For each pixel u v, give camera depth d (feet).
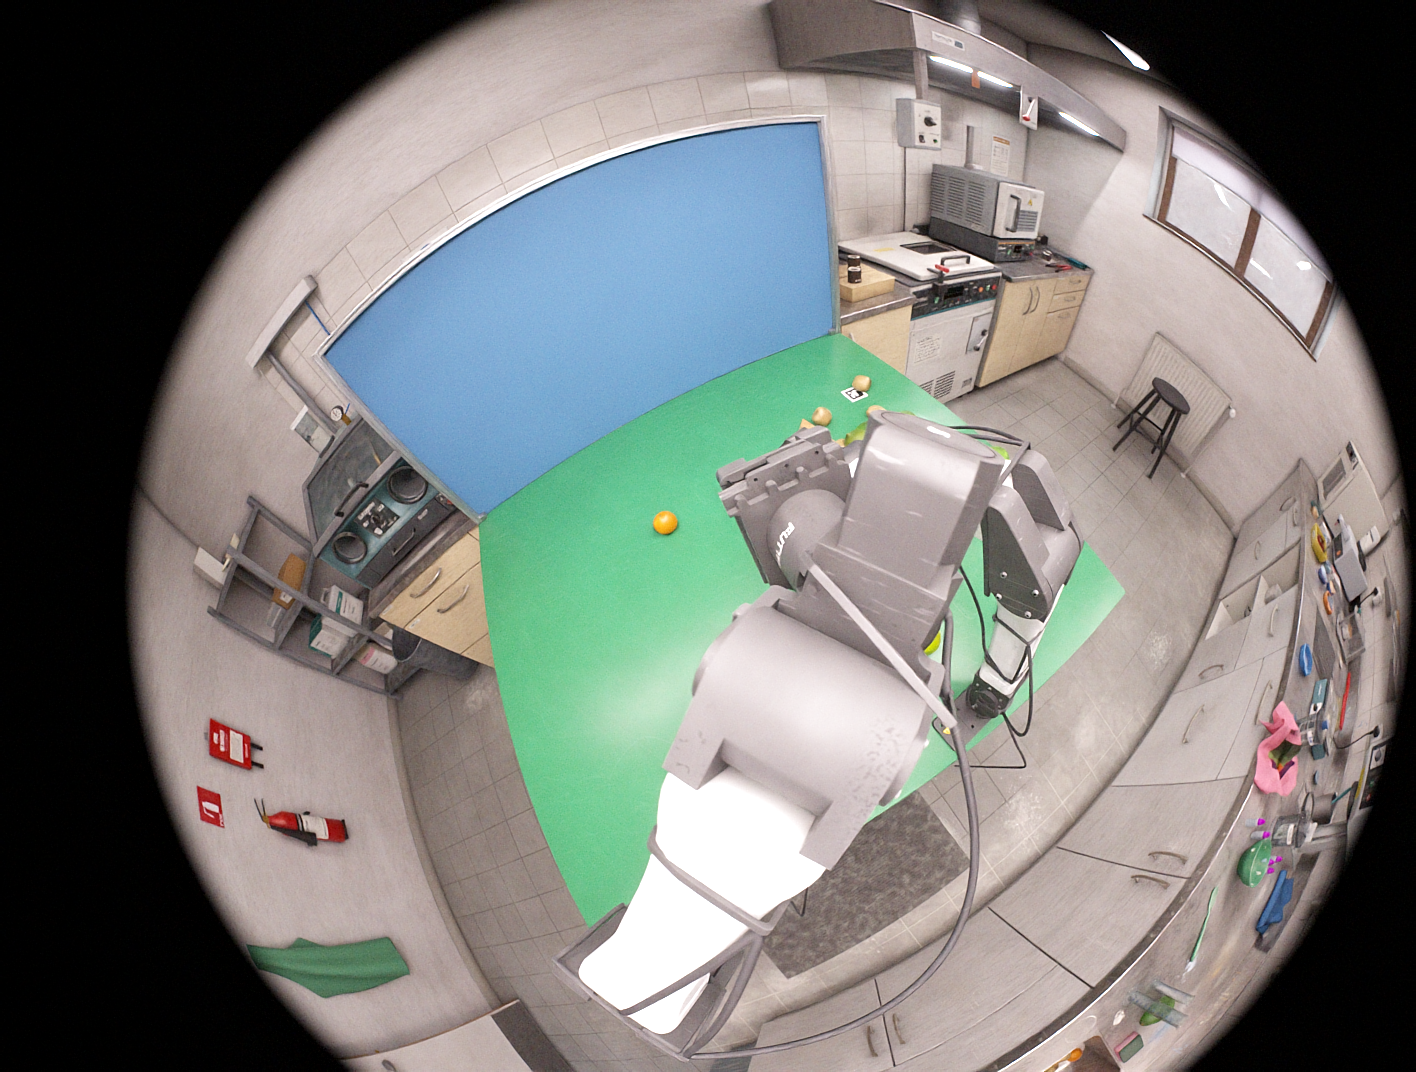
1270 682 1.464
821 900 3.703
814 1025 2.315
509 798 4.652
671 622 2.396
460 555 3.475
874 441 0.373
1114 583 2.053
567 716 2.209
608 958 0.400
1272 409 2.309
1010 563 0.918
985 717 1.830
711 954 0.356
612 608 2.499
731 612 2.371
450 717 5.355
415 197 1.423
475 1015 2.168
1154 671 4.059
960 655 2.058
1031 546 0.857
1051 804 3.704
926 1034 1.510
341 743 3.659
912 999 2.118
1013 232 3.724
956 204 4.034
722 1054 0.311
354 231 1.151
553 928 3.680
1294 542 1.893
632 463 3.074
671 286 2.468
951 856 3.693
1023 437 6.258
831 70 1.949
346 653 4.062
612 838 1.850
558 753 2.107
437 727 5.294
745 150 1.661
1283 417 2.089
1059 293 5.029
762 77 1.949
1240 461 3.706
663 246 2.146
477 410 2.373
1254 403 2.730
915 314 4.383
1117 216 3.113
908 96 2.432
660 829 0.392
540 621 2.539
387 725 5.080
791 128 1.564
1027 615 0.971
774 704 0.366
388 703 5.382
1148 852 1.752
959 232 4.480
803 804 0.365
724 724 0.378
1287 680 1.185
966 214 4.059
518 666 2.407
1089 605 2.030
